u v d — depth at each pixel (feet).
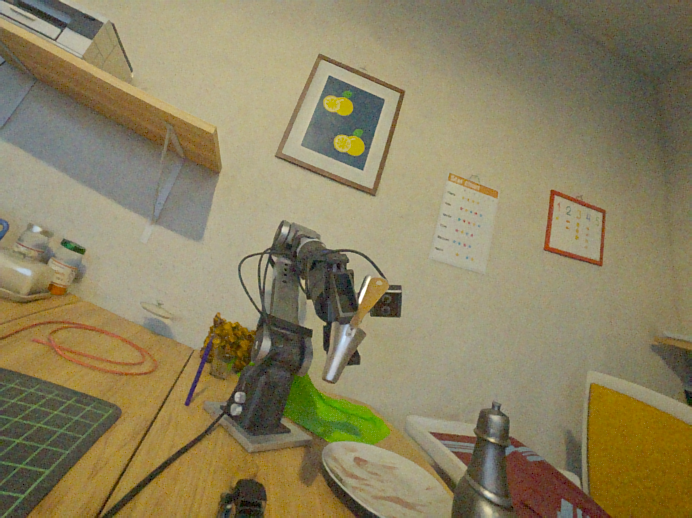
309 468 1.390
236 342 2.584
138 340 2.223
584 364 3.597
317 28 4.603
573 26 6.256
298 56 4.357
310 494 1.223
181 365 2.113
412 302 3.486
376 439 1.938
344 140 4.044
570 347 3.653
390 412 2.913
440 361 3.262
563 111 5.244
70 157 3.102
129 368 1.714
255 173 3.638
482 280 3.782
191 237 3.183
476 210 4.125
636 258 4.491
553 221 4.339
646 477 2.071
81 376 1.443
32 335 1.624
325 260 1.807
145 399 1.467
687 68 5.755
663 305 4.270
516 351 3.488
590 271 4.192
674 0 5.015
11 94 3.131
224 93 3.901
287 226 2.634
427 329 3.391
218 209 3.377
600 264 4.229
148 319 2.731
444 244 3.842
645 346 3.912
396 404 2.961
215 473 1.160
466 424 2.448
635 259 4.479
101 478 0.995
